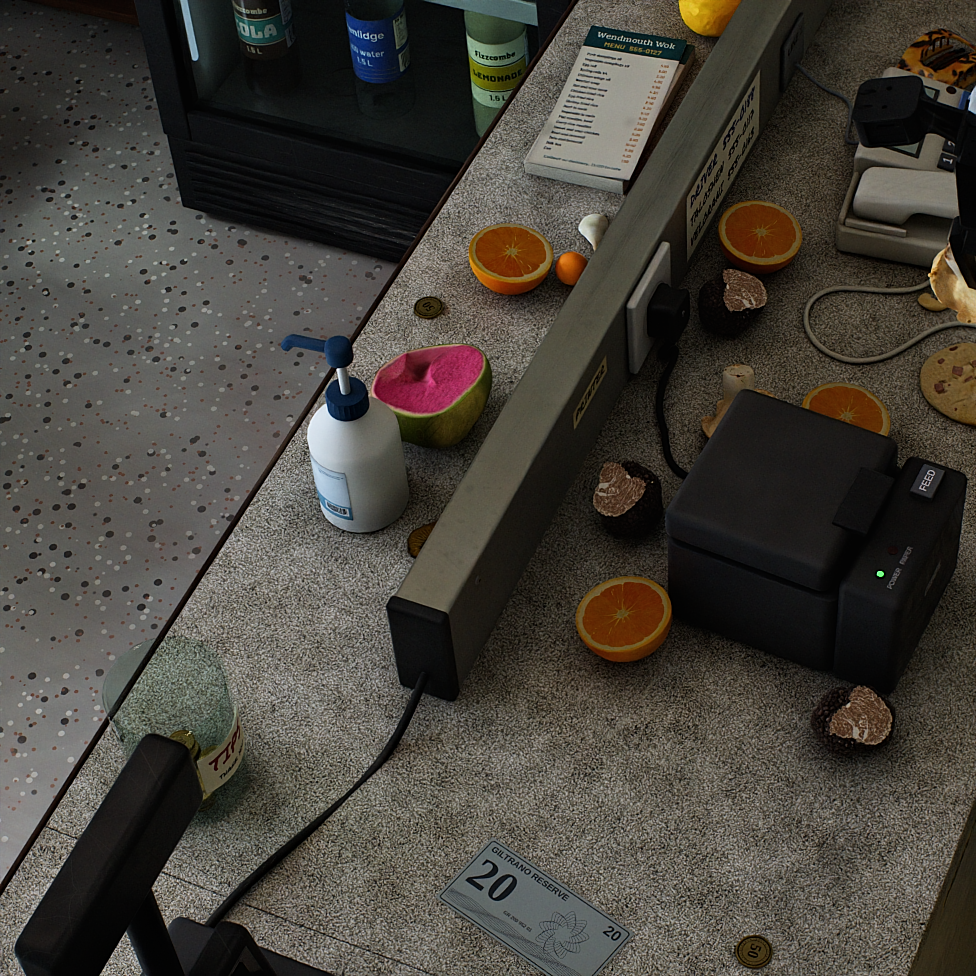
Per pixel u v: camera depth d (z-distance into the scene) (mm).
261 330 3423
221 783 1730
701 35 2318
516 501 1825
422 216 3344
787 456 1781
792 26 2212
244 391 3347
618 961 1664
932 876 1689
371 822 1754
